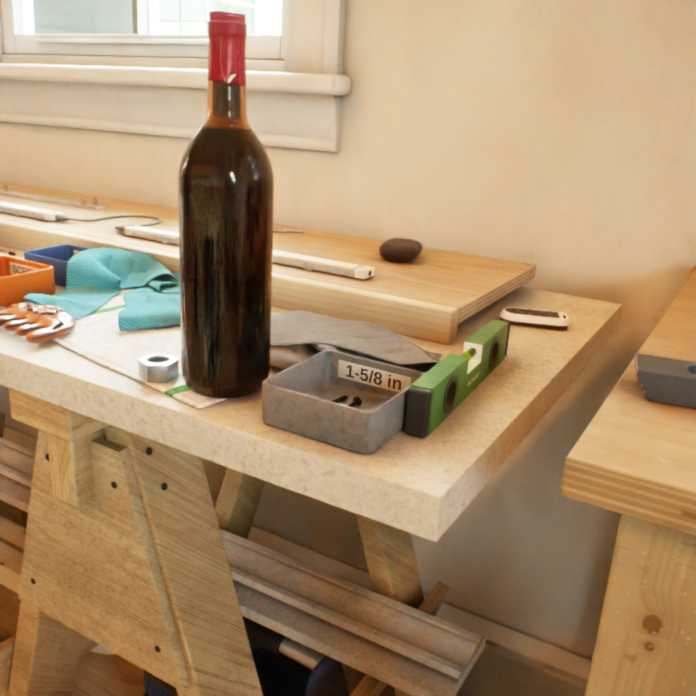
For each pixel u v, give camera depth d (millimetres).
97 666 1377
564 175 1014
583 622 1173
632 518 438
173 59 1399
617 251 1004
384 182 1157
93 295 887
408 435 572
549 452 1130
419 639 1024
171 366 642
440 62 1063
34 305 784
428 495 490
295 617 1063
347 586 1116
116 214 1236
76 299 868
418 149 1114
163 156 1374
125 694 1317
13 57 1623
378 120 1135
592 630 1169
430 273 936
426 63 1074
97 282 910
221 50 541
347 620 1042
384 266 961
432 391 560
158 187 1400
